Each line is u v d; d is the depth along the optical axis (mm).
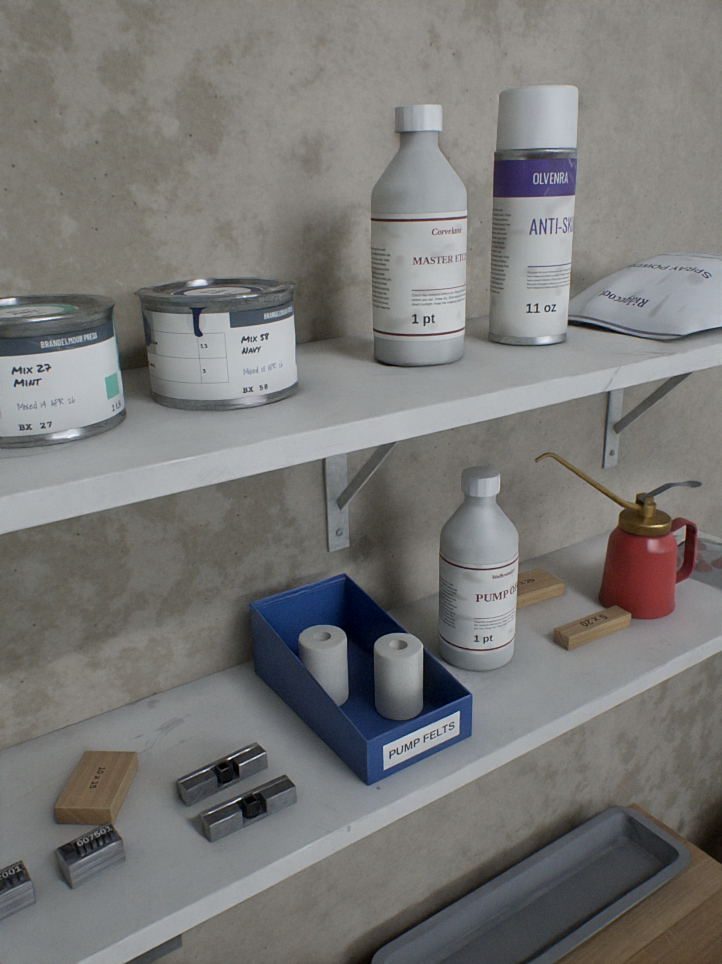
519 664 784
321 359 670
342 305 753
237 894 555
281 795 608
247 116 656
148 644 739
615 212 915
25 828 603
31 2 553
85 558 684
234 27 631
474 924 1049
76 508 418
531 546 994
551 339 697
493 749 670
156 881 554
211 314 511
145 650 739
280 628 782
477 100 772
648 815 1235
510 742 678
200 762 665
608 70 852
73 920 526
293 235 707
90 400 481
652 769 1307
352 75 696
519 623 855
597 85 849
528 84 800
